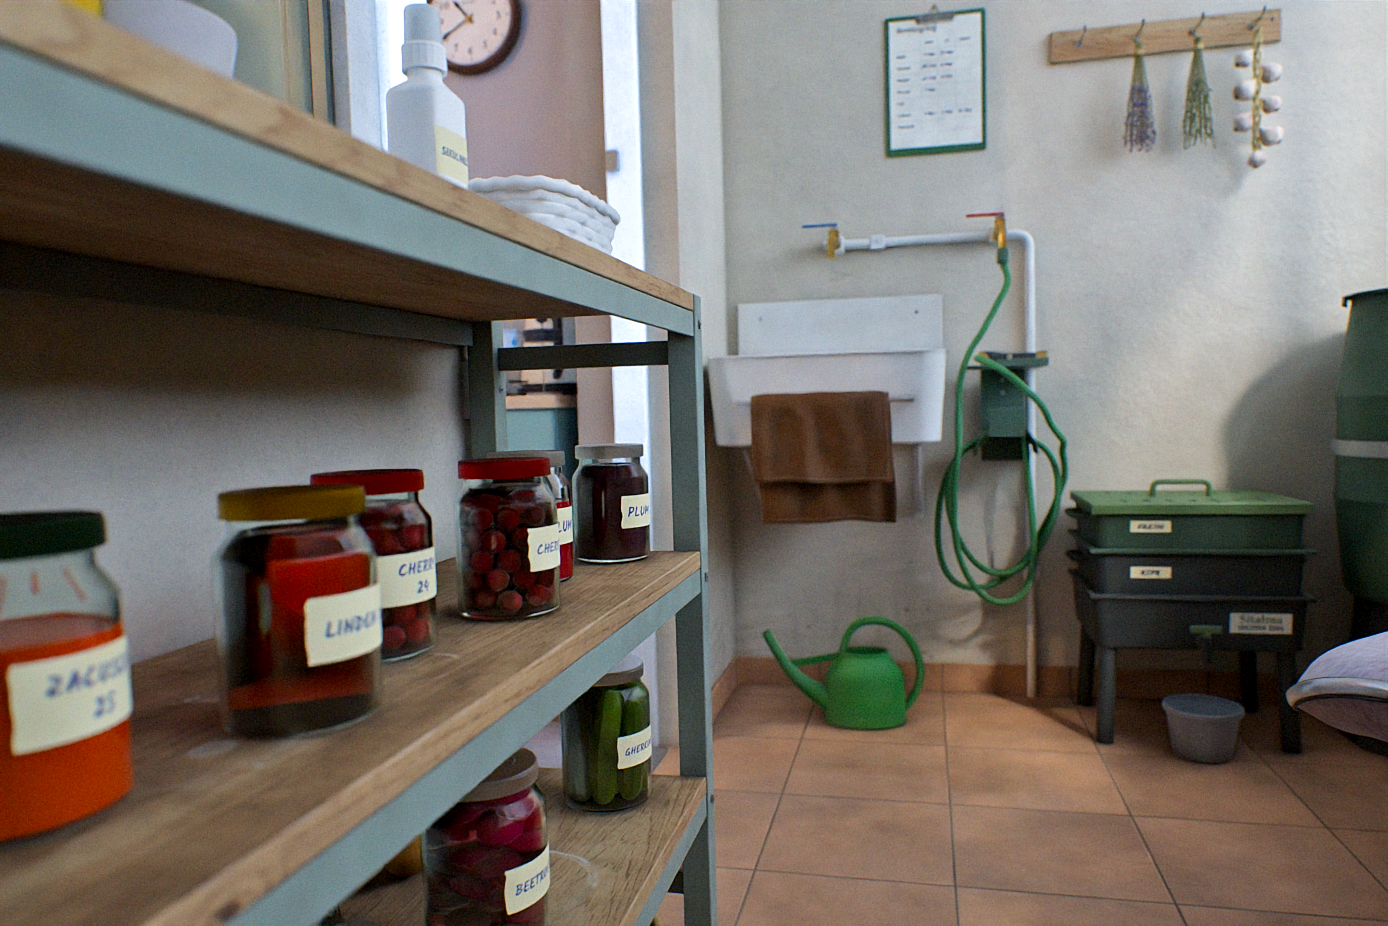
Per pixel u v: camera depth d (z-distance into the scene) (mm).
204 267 613
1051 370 2304
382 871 817
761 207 2429
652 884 805
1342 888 1402
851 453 1944
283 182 351
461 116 648
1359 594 1944
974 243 2323
